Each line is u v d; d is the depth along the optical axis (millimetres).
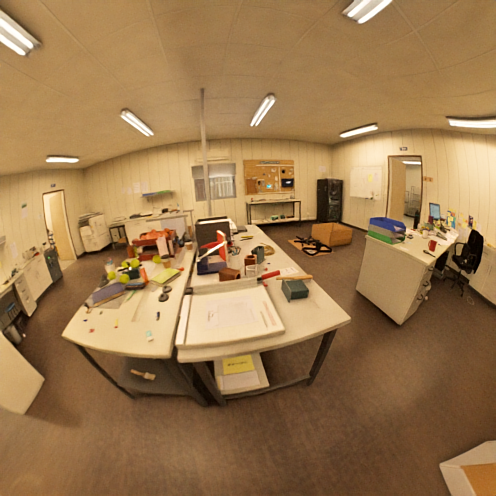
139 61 651
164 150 3839
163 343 492
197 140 3914
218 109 2273
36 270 1184
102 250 3761
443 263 1503
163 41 495
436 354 466
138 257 1169
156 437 333
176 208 4408
